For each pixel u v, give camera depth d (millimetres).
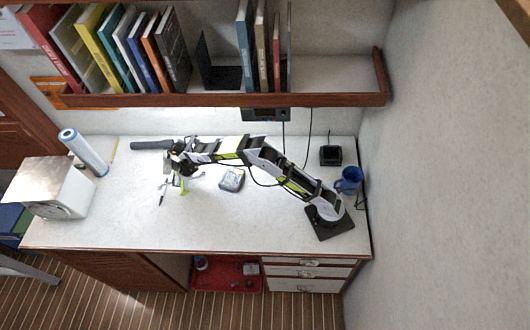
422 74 680
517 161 391
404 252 778
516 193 393
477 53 478
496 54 434
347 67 974
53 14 807
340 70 967
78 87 912
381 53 996
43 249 1117
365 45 983
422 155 676
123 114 1300
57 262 1881
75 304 1734
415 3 723
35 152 1346
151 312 1692
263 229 1115
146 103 914
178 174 1102
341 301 1681
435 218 613
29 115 1235
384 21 914
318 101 878
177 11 916
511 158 402
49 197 1010
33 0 667
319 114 1251
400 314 802
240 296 1719
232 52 1025
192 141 1020
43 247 1113
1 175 1775
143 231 1132
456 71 539
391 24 898
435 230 612
